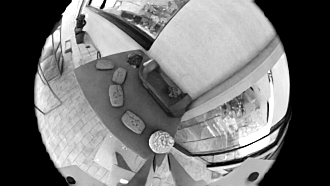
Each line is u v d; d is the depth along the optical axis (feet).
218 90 1.052
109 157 1.943
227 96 0.912
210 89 1.290
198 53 1.072
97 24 1.452
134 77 0.999
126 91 0.830
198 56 1.099
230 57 0.836
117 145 2.440
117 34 1.462
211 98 1.075
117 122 0.615
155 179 0.660
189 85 1.455
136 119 0.705
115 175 0.452
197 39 0.952
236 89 0.789
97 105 0.557
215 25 0.680
